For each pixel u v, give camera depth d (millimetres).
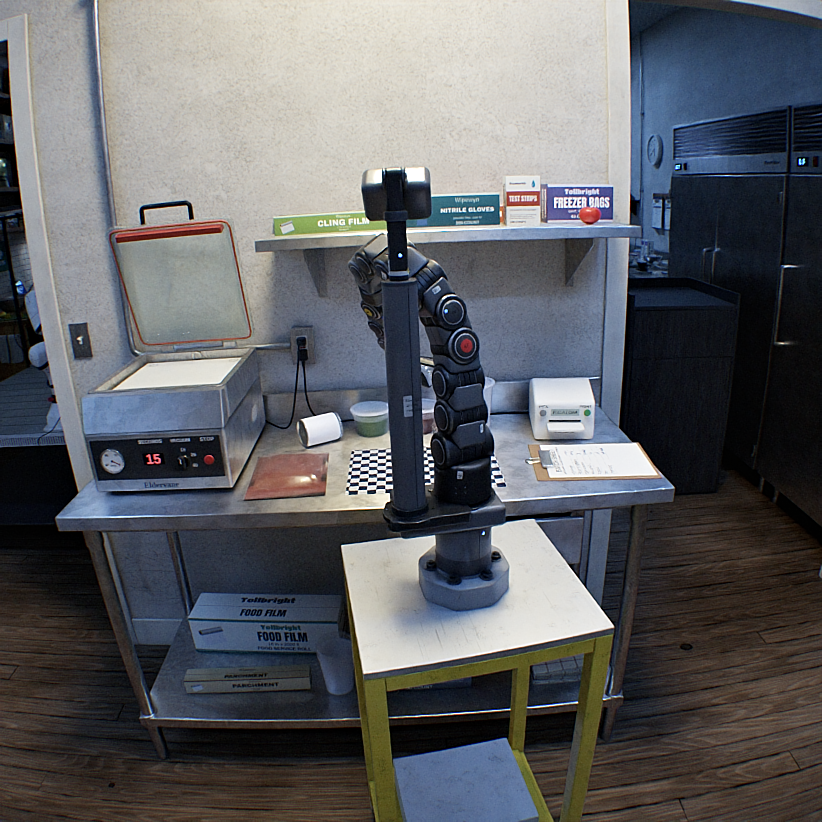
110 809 1544
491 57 1647
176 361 1828
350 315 1885
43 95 1626
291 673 1785
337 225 1582
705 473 3181
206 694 1769
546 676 1766
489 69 1658
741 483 3301
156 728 1695
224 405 1457
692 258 3657
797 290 2606
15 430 2607
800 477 2661
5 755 1689
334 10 1591
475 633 980
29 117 1632
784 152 2577
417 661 924
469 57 1646
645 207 6116
